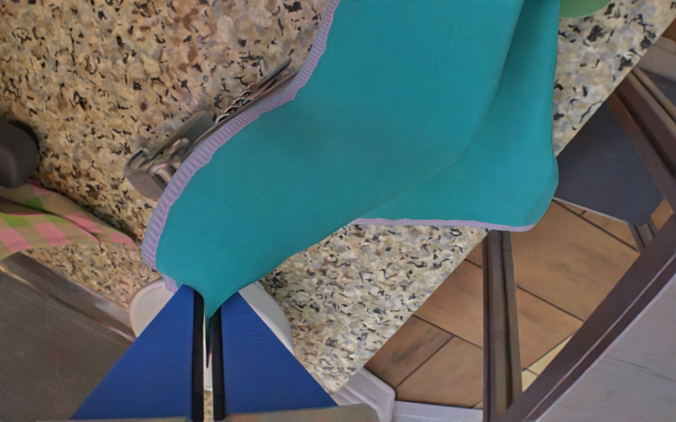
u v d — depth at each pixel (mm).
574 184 916
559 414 434
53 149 286
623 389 395
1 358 663
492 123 201
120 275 344
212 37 220
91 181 294
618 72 188
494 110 197
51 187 306
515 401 516
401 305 297
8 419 614
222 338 87
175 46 227
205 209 100
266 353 85
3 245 348
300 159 115
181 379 76
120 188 292
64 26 233
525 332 1525
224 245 96
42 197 293
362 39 155
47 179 303
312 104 147
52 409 649
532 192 208
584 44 186
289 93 149
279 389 77
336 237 276
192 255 97
